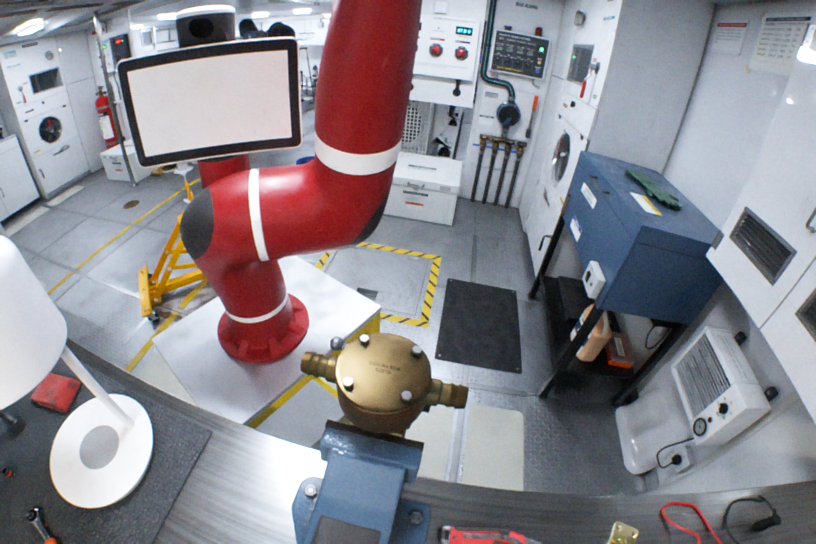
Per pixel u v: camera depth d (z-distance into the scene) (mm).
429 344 1703
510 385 1516
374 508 273
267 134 441
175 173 3300
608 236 1081
